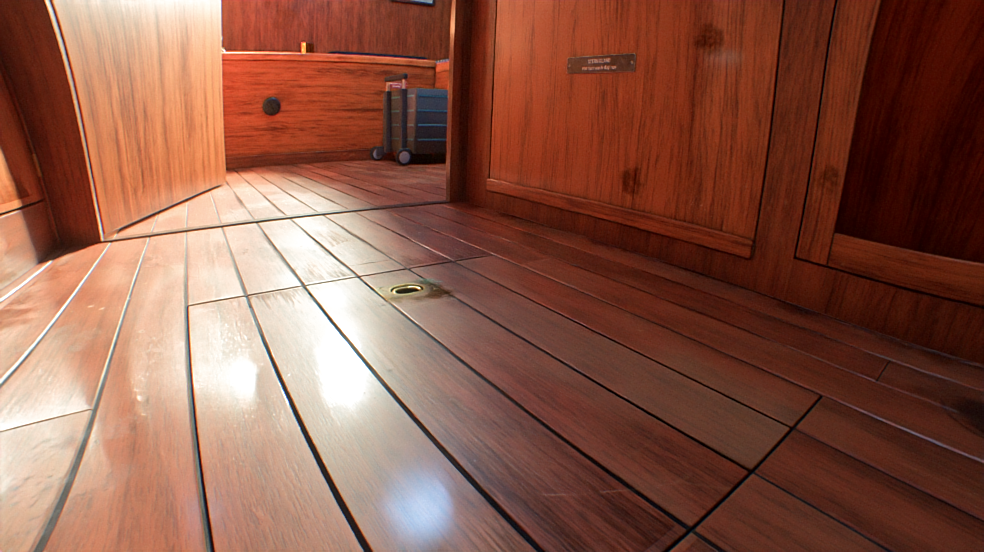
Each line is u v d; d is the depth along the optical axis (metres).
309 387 0.346
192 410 0.301
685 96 0.654
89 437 0.255
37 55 0.610
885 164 0.451
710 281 0.646
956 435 0.293
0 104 0.564
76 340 0.377
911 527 0.215
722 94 0.603
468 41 1.074
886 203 0.457
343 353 0.404
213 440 0.272
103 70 0.736
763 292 0.604
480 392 0.356
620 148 0.776
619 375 0.387
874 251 0.472
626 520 0.233
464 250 0.748
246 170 1.989
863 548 0.203
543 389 0.364
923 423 0.306
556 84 0.873
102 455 0.242
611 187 0.808
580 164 0.860
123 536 0.192
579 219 0.886
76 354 0.353
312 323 0.460
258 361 0.377
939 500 0.236
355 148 2.427
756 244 0.603
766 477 0.260
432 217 0.994
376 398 0.340
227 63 1.905
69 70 0.646
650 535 0.221
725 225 0.639
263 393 0.332
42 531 0.193
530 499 0.249
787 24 0.505
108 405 0.289
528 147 0.973
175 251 0.688
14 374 0.317
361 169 1.974
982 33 0.377
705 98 0.627
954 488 0.243
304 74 2.143
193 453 0.256
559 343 0.443
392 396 0.346
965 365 0.401
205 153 1.295
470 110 1.127
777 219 0.571
